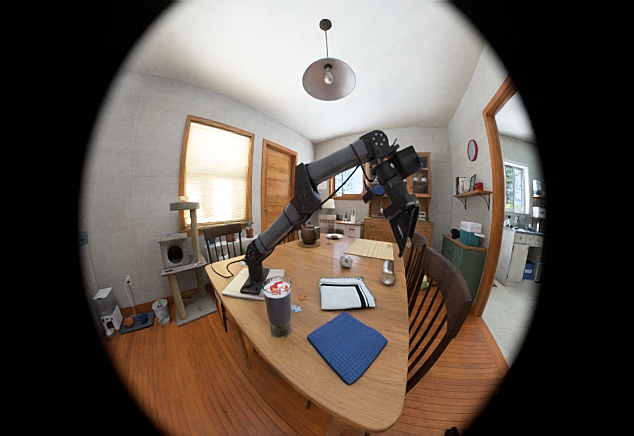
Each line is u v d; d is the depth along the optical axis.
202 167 1.339
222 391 0.429
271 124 2.164
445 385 0.313
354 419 0.094
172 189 1.022
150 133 0.657
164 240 0.777
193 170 1.243
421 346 0.700
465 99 0.707
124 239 0.529
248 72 1.074
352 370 0.175
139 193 0.673
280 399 0.486
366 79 1.210
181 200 0.941
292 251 0.896
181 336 0.668
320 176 0.353
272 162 2.410
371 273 0.574
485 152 0.618
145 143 0.634
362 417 0.095
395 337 0.233
